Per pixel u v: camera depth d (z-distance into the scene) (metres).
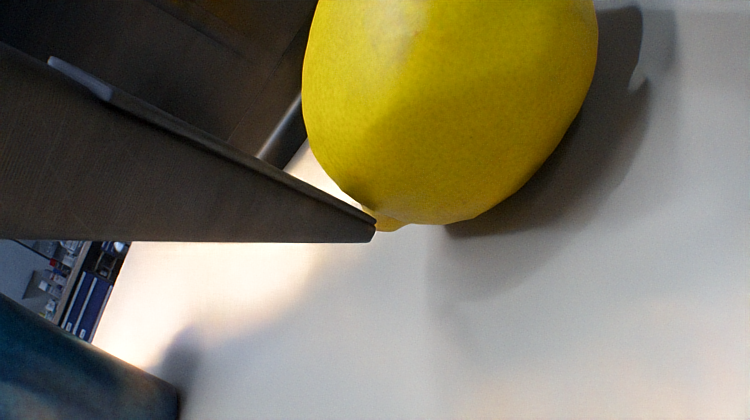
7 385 0.179
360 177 0.096
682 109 0.086
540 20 0.081
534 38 0.082
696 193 0.077
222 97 0.224
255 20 0.214
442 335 0.113
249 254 0.243
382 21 0.084
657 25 0.099
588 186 0.098
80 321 3.534
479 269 0.113
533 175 0.113
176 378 0.255
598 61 0.111
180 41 0.206
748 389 0.057
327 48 0.093
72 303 3.503
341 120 0.093
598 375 0.078
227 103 0.226
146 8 0.194
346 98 0.091
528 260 0.103
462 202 0.097
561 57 0.085
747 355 0.059
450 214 0.100
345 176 0.100
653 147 0.089
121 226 0.054
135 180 0.053
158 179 0.056
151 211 0.057
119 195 0.052
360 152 0.093
